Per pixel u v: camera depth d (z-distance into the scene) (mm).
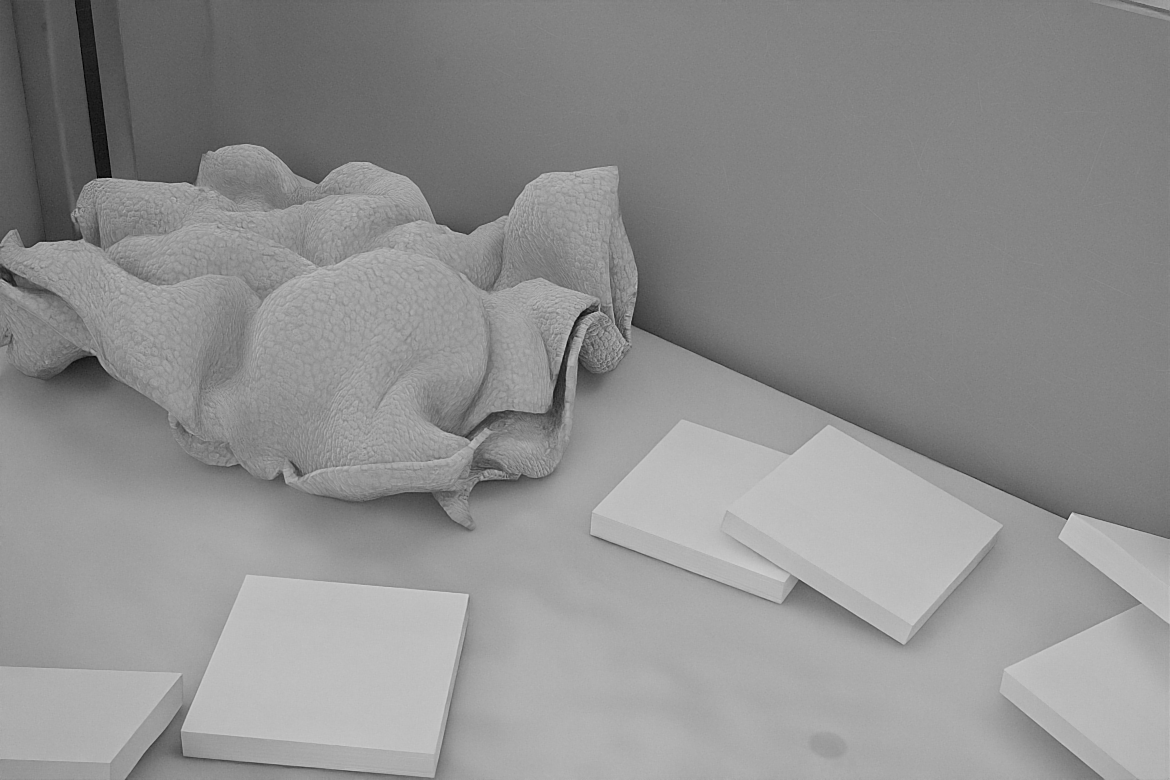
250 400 569
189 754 467
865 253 621
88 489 585
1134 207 539
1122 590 560
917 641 530
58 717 444
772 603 545
